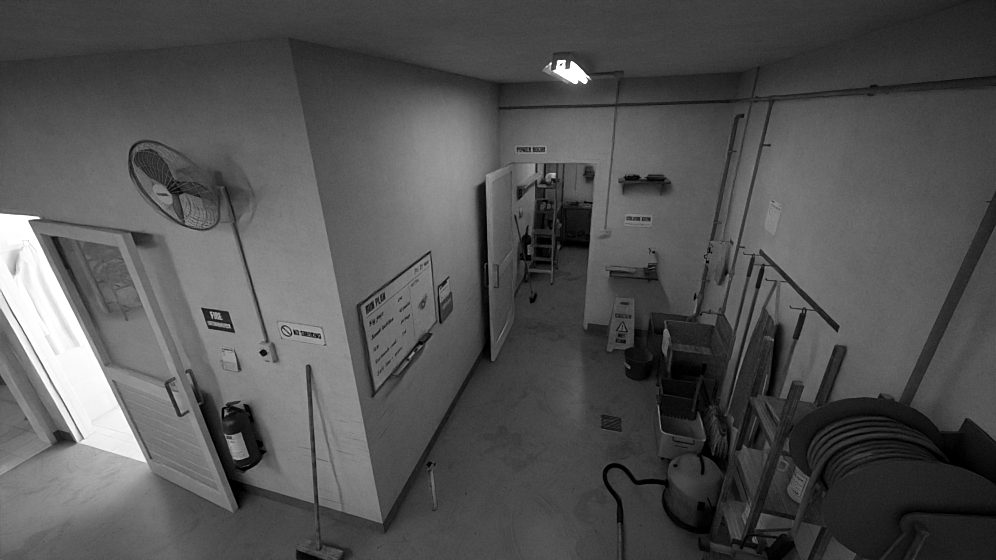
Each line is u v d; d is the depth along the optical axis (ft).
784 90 8.463
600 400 12.282
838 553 5.344
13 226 10.058
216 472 8.575
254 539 8.498
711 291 12.606
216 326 7.490
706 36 5.610
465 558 8.026
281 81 5.200
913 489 3.177
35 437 11.432
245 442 7.995
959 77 4.137
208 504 9.297
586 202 25.621
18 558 8.285
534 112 13.665
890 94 5.150
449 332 11.178
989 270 3.620
